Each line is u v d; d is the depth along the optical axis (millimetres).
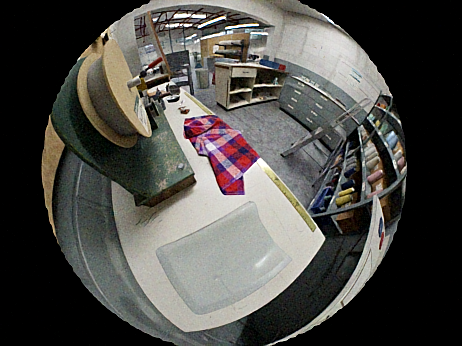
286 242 194
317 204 847
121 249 152
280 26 806
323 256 460
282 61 1598
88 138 57
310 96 1378
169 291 121
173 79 3671
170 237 194
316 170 1325
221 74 1408
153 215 215
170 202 237
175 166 220
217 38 2778
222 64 1236
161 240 188
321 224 803
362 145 594
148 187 187
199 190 257
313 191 1145
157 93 508
